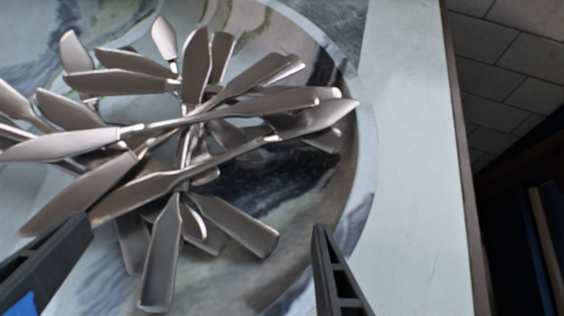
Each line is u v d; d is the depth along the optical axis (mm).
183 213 156
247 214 161
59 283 92
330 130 183
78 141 148
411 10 378
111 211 139
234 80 178
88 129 166
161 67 187
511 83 618
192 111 165
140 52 241
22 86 205
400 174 228
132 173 152
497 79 618
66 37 192
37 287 83
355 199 150
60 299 138
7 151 144
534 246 607
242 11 255
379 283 180
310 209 176
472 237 206
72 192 139
